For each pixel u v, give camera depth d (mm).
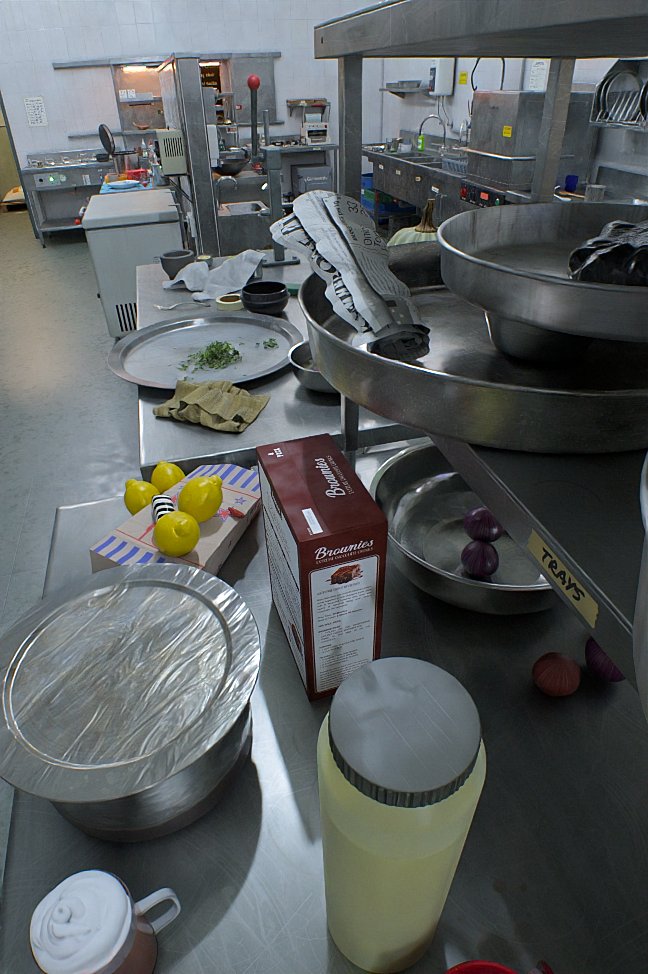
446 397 513
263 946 531
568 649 804
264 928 543
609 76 3418
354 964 517
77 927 430
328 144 7046
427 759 326
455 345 734
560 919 539
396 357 687
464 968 429
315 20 6573
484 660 795
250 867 589
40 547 2311
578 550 420
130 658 628
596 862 579
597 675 744
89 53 6193
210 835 616
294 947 529
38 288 5298
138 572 730
